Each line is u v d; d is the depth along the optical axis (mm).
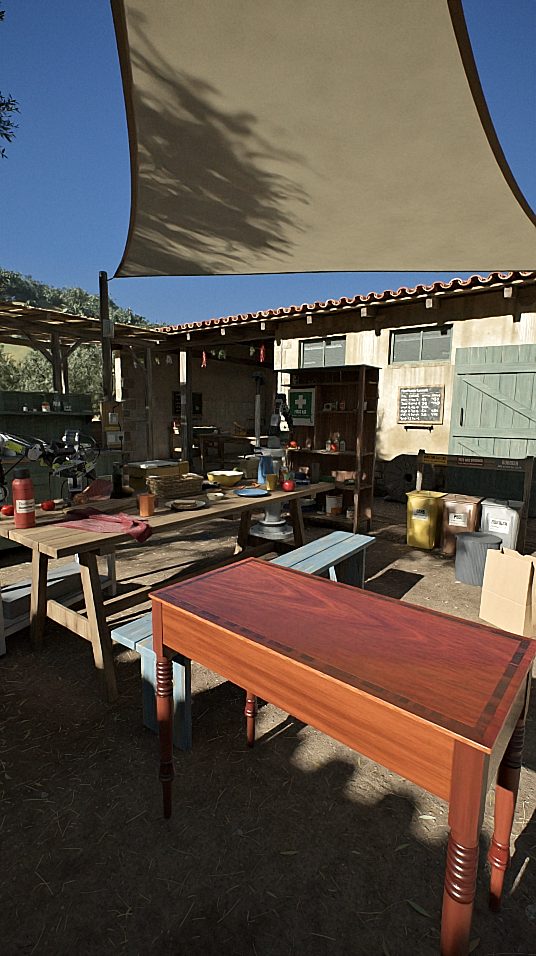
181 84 1718
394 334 6556
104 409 4804
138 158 2253
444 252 3038
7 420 4082
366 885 1196
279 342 7711
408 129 1844
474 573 3306
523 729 1055
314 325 7264
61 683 2067
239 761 1615
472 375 5652
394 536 4654
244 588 1329
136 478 5041
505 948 1059
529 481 3907
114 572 2994
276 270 3651
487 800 1465
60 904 1140
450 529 4057
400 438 6585
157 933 1079
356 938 1075
